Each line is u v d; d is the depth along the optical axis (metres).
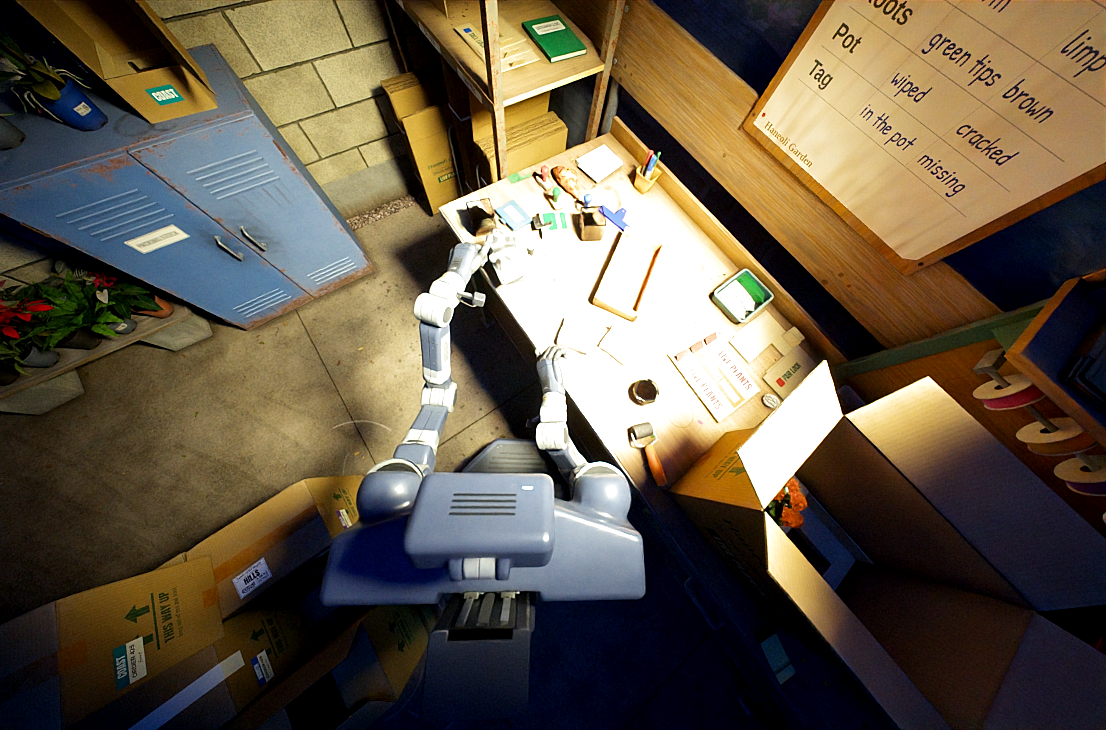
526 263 0.960
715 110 0.952
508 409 1.768
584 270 1.051
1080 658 0.458
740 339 1.015
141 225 1.125
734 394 0.946
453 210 1.076
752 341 1.017
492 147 1.338
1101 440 0.469
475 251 0.769
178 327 1.590
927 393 0.508
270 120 1.397
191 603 0.929
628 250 1.082
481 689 0.387
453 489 0.394
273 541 1.066
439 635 0.400
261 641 1.096
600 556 0.532
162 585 0.884
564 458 0.791
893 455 0.548
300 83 1.419
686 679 1.450
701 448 0.896
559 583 0.514
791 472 0.529
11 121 0.961
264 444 1.591
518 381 1.825
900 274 0.796
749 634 0.760
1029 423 0.694
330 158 1.726
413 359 1.806
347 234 1.629
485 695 0.385
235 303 1.569
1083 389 0.467
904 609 0.618
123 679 0.739
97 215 1.039
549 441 0.722
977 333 0.684
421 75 1.468
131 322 1.483
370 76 1.546
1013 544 0.494
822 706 0.729
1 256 1.305
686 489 0.769
